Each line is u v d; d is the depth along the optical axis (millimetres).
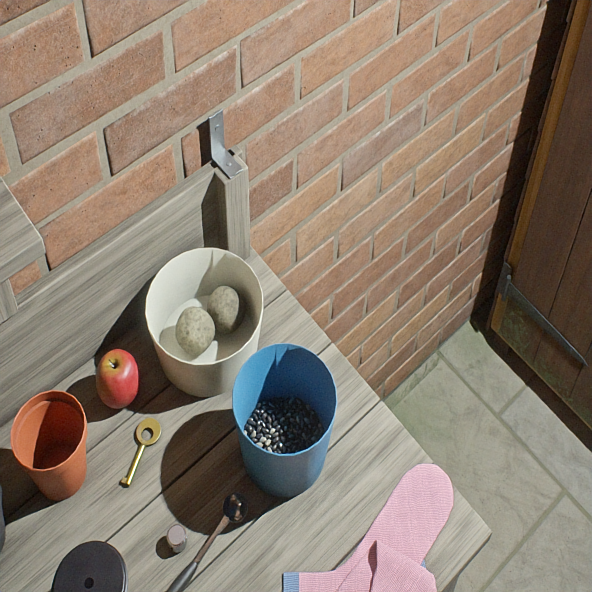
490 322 2204
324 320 1669
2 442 1074
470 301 2232
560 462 2051
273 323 1186
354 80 1320
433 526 1017
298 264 1489
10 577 976
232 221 1177
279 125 1240
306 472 1003
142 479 1048
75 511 1023
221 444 1078
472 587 1874
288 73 1191
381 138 1468
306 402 1091
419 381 2166
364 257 1656
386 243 1692
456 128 1660
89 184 1026
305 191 1383
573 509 1984
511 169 1965
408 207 1681
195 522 1018
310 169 1358
